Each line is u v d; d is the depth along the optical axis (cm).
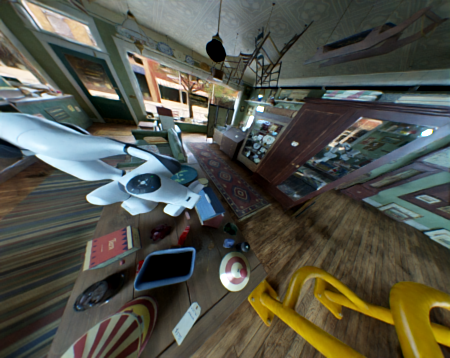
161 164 30.2
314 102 108.6
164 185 23.7
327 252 133.4
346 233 165.9
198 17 174.3
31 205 109.4
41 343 57.0
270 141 222.0
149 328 33.9
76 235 97.0
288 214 174.2
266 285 93.5
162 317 38.3
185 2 152.4
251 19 153.6
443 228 191.7
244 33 184.8
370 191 240.2
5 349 54.1
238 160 316.4
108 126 328.7
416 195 204.9
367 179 254.9
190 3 152.0
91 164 40.5
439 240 192.6
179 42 273.1
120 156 211.4
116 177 47.1
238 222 142.9
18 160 138.3
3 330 57.7
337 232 163.8
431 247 178.7
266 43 145.2
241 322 76.1
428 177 192.7
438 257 163.7
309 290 98.8
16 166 135.0
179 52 297.5
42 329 60.0
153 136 226.5
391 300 41.4
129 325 27.6
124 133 307.6
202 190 75.5
